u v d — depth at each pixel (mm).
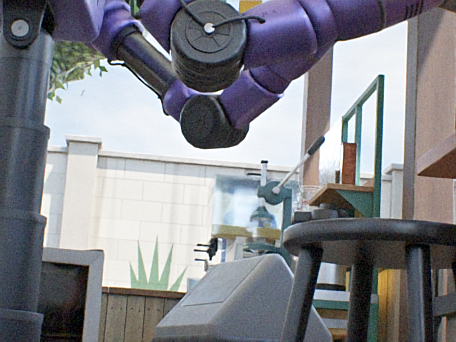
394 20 1629
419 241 1449
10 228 1865
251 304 2619
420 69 3543
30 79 1951
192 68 1560
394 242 1464
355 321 1697
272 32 1572
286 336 1533
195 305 2761
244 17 1557
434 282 3325
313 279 1555
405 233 1444
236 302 2603
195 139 2172
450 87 3541
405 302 3429
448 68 3555
